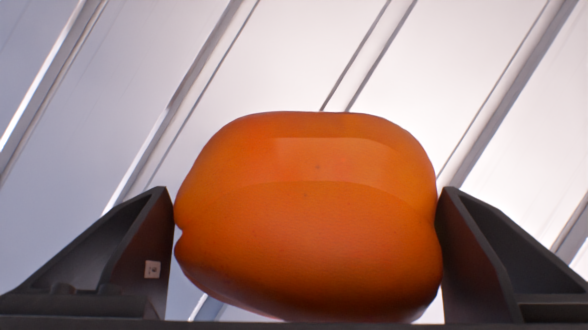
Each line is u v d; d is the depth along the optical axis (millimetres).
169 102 190
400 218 118
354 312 116
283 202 117
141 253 110
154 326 62
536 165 183
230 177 121
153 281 119
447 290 123
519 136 182
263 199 118
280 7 186
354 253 113
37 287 105
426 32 183
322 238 114
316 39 185
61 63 200
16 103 193
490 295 94
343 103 198
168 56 189
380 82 185
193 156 190
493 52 182
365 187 119
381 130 126
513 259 114
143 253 112
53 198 193
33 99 196
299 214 115
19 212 194
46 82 198
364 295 114
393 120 185
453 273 118
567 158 182
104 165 192
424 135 184
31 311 68
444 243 126
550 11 192
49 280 107
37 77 192
